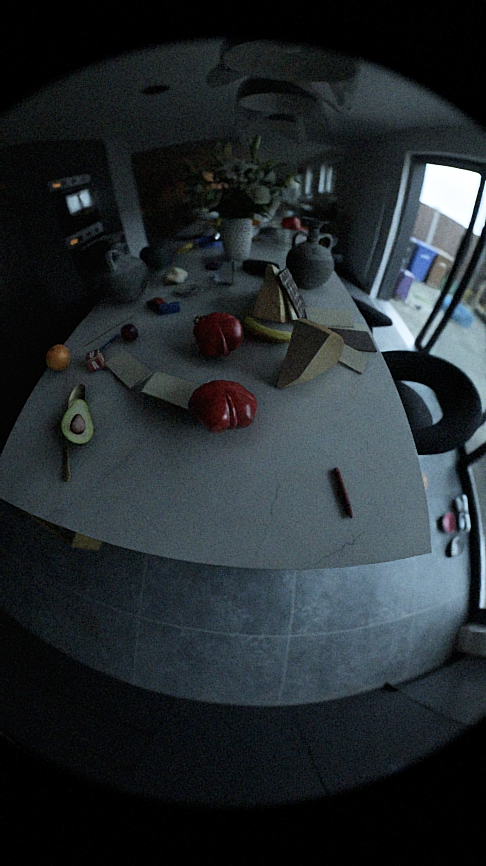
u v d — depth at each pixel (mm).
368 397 445
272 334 517
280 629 844
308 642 785
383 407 430
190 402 369
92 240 1470
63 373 527
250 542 312
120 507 342
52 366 489
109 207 1479
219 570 1034
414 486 335
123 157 1685
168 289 735
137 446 402
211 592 970
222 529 323
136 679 646
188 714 443
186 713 449
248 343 541
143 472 375
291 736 281
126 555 1067
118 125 815
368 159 1347
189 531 322
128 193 2266
